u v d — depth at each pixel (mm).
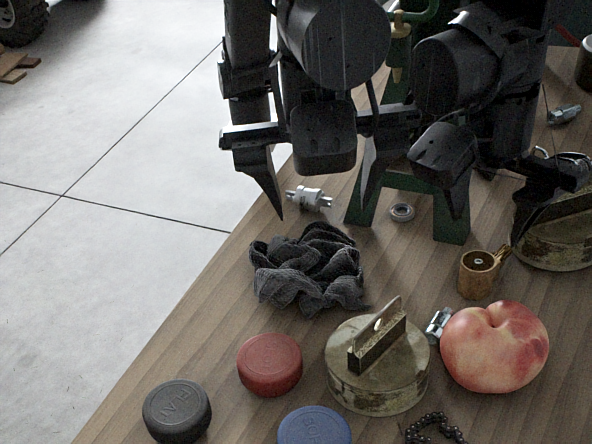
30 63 2978
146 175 2235
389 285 769
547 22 522
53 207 2197
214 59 2744
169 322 787
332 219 867
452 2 669
